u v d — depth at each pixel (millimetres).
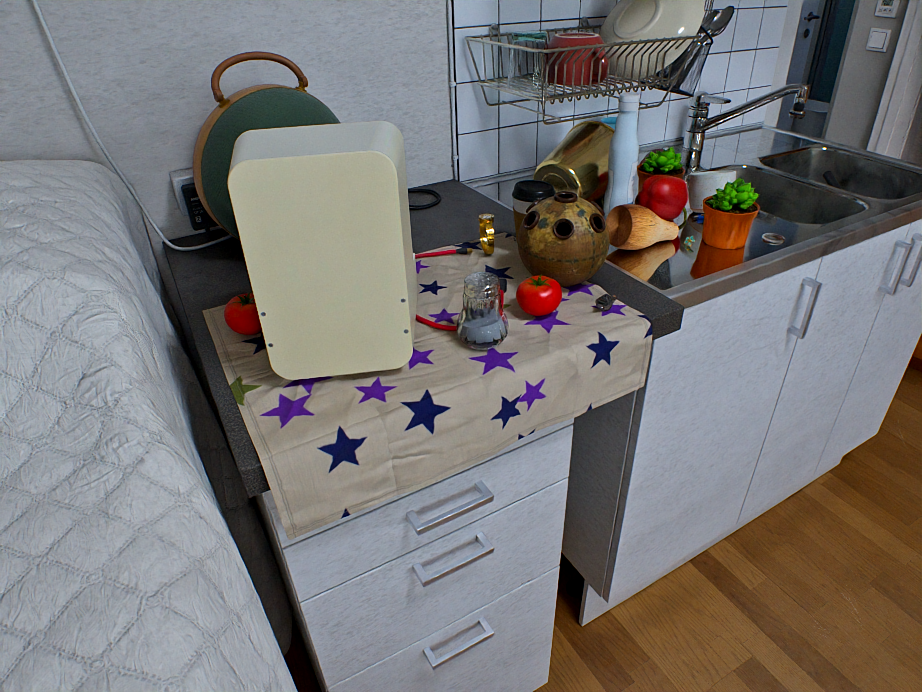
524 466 816
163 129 959
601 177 1092
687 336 926
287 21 977
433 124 1195
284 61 890
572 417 767
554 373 712
